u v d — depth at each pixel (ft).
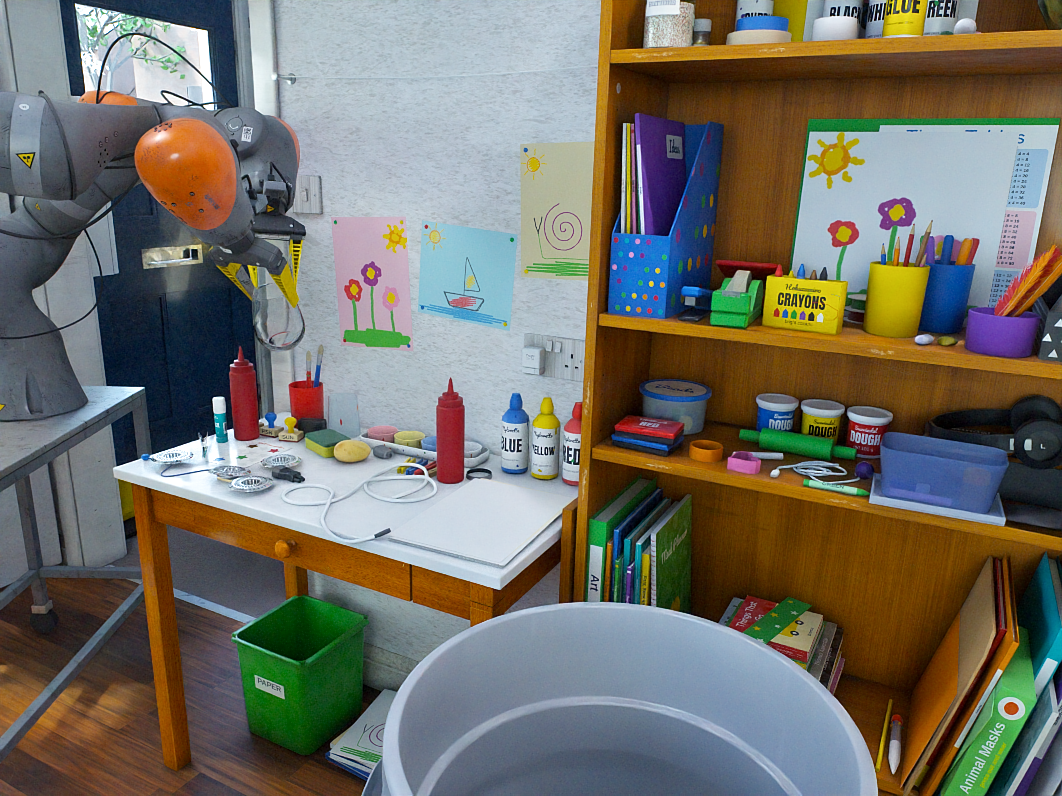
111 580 8.646
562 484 5.269
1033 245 3.947
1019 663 3.705
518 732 3.880
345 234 6.042
